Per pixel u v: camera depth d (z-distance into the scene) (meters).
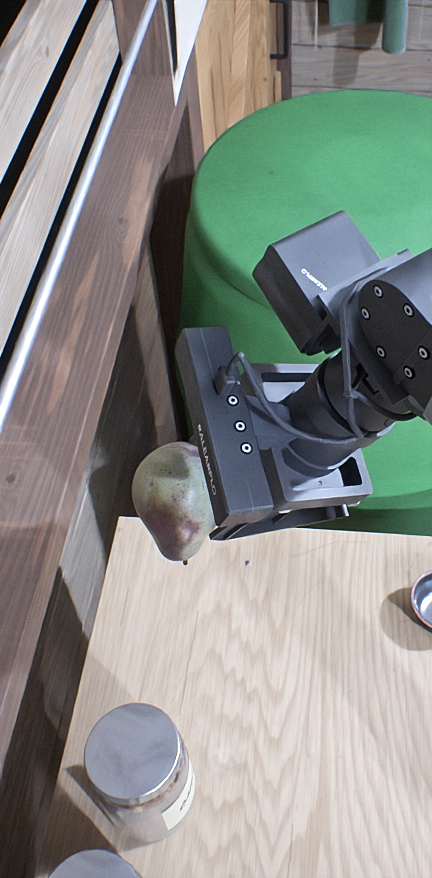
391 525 1.097
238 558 0.931
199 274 0.962
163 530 0.608
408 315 0.432
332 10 2.504
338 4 2.494
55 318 0.905
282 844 0.754
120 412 1.313
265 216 0.929
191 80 1.250
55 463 0.789
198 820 0.766
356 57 2.732
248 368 0.495
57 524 0.753
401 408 0.509
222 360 0.537
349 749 0.806
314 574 0.920
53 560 0.748
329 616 0.890
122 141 1.106
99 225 1.001
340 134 1.016
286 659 0.860
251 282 0.885
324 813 0.771
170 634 0.875
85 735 0.811
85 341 0.885
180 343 0.545
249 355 0.946
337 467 0.584
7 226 0.843
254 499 0.505
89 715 0.823
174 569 0.922
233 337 0.949
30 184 0.885
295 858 0.747
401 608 0.897
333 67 2.763
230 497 0.500
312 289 0.498
